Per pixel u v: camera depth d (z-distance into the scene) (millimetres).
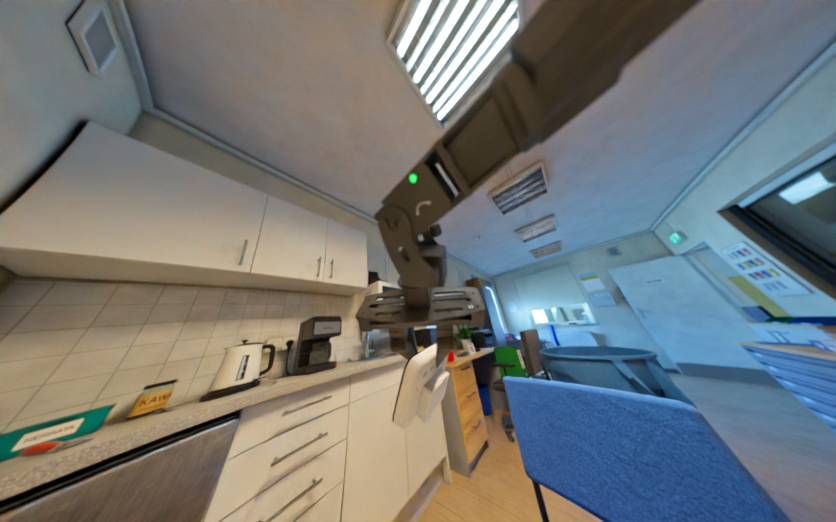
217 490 707
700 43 1461
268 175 1681
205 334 1124
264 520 761
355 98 1318
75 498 571
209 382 1087
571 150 1961
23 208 800
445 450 1476
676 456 465
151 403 906
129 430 662
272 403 836
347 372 1058
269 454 797
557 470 585
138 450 664
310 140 1528
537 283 5183
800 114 1910
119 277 997
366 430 1081
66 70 876
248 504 743
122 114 1165
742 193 2446
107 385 935
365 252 1808
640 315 3860
